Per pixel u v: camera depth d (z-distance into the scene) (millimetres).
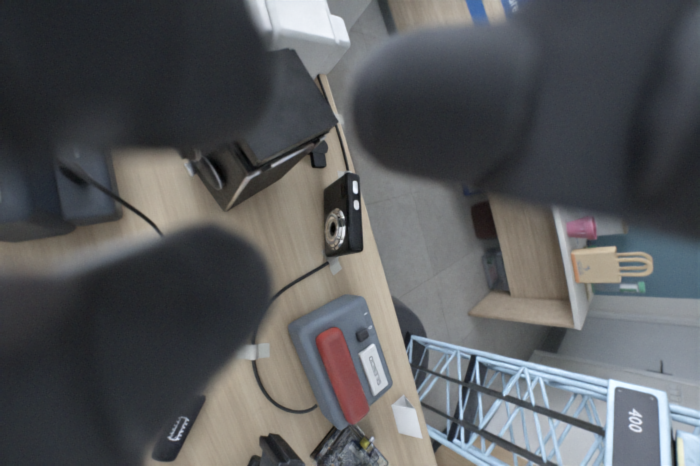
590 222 1212
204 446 219
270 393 261
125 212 208
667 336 2200
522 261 1803
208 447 220
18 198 120
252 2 212
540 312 1593
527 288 1819
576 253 1294
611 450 366
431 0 1456
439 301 1741
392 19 1735
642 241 2455
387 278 1487
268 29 209
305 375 287
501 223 1862
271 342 270
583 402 621
